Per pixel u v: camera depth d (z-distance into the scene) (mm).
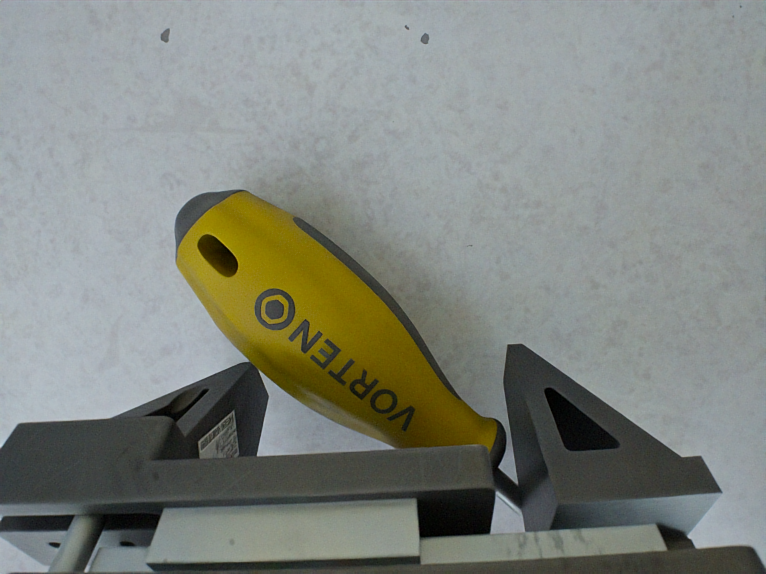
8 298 143
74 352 143
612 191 130
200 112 134
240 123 133
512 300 134
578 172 130
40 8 133
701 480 86
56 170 138
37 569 152
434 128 131
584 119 128
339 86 131
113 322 142
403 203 133
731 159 127
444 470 67
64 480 72
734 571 53
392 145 132
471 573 56
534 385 109
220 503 68
